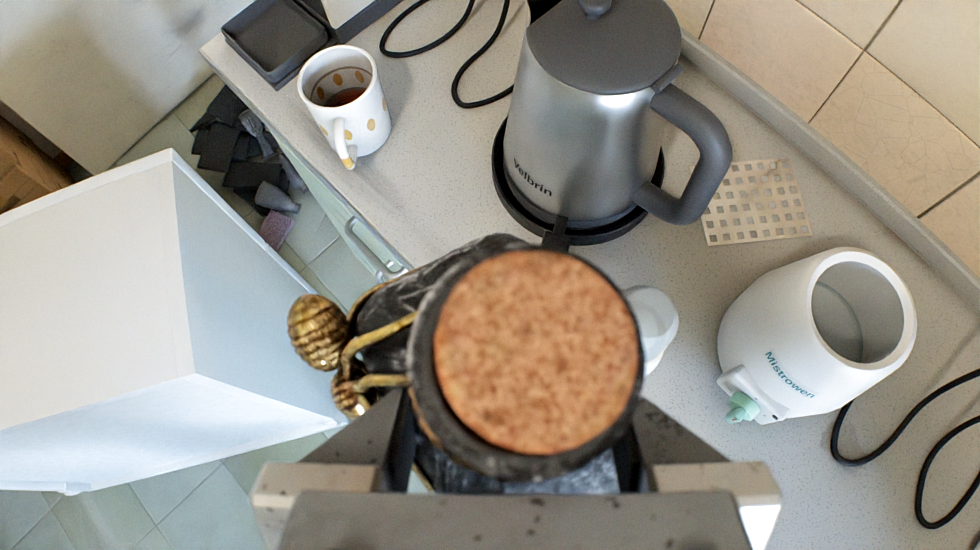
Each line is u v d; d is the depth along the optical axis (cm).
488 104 64.4
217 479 141.2
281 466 11.5
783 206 58.4
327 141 62.1
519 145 51.0
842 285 47.7
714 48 61.1
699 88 63.5
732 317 50.8
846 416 51.5
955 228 50.4
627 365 9.3
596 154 45.9
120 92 156.7
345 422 140.5
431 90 65.5
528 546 8.4
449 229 60.0
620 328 9.4
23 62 126.3
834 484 49.6
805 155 60.1
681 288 56.5
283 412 117.5
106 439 98.9
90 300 75.2
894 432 50.1
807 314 40.2
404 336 15.2
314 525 8.8
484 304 9.3
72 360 72.7
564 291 9.5
